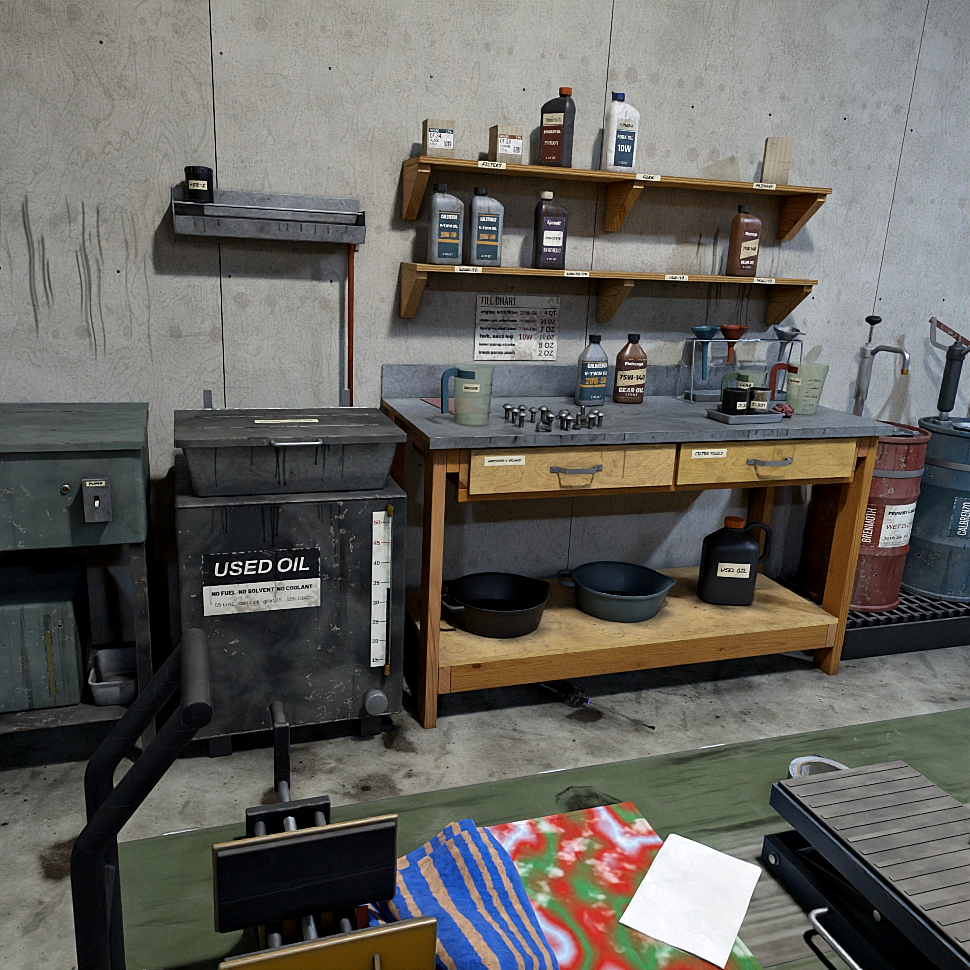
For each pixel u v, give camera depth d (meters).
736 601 3.052
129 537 2.158
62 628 2.265
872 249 3.312
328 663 2.413
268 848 1.016
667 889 1.202
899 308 3.428
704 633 2.830
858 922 1.113
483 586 2.965
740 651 2.900
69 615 2.262
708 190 3.029
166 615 2.828
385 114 2.623
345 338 2.767
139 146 2.440
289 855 1.027
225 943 1.081
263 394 2.733
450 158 2.516
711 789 1.438
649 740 2.592
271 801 2.230
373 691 2.450
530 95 2.745
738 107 2.981
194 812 2.175
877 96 3.140
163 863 1.212
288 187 2.591
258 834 1.221
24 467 2.038
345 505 2.303
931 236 3.382
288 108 2.534
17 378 2.502
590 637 2.755
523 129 2.601
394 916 1.087
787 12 2.944
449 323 2.862
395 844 1.083
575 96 2.791
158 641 2.843
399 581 2.414
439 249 2.617
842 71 3.068
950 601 3.400
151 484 2.700
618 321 3.056
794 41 2.980
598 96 2.815
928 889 1.040
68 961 1.726
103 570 2.725
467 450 2.388
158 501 2.720
